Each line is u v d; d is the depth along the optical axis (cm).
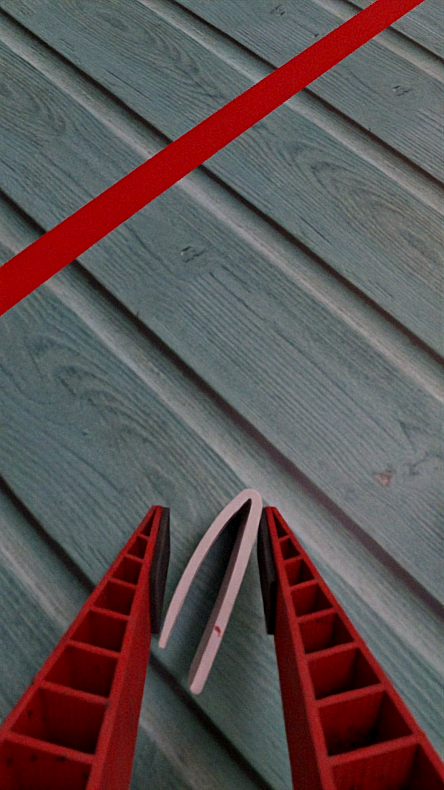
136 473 16.8
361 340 19.1
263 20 26.0
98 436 17.3
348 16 26.5
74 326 18.8
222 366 18.4
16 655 14.7
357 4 26.9
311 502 16.7
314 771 6.9
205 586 15.6
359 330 19.2
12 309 19.0
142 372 18.2
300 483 16.9
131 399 17.8
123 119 22.9
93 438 17.2
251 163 22.2
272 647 15.0
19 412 17.5
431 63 25.3
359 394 18.2
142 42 25.0
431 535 16.5
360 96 24.1
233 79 24.2
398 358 18.9
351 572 15.9
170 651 14.9
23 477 16.6
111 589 10.8
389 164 22.5
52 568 15.6
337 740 8.0
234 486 16.8
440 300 19.9
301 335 19.0
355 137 23.1
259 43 25.3
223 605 12.0
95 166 21.8
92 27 25.3
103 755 6.8
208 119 23.1
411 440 17.7
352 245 20.7
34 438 17.1
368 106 23.9
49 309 19.0
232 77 24.3
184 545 16.0
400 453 17.5
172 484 16.8
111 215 20.8
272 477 17.0
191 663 14.7
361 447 17.5
